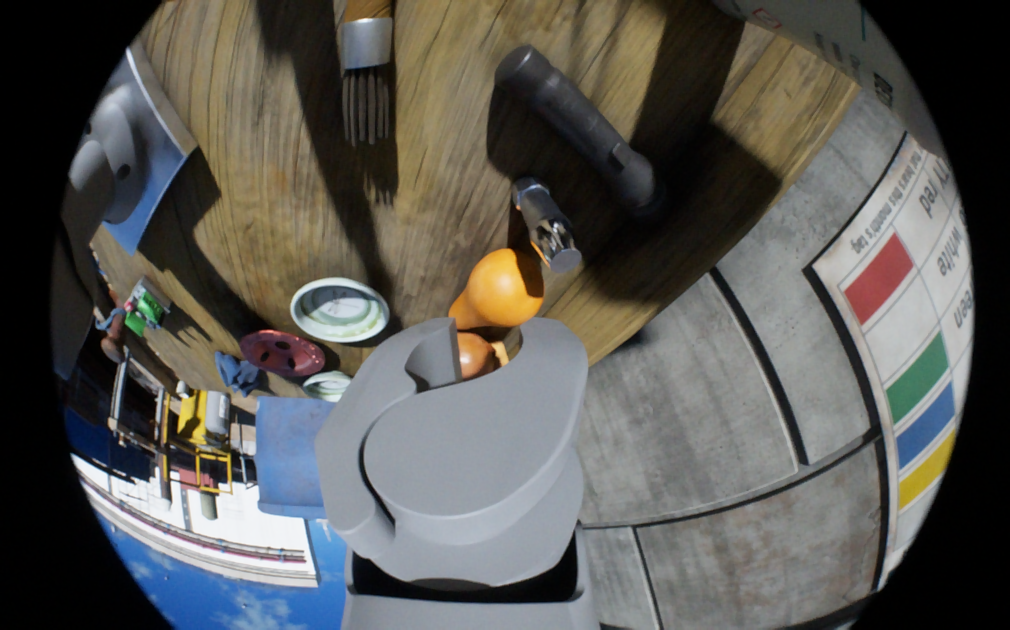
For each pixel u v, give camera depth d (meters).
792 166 0.120
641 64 0.133
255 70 0.073
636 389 0.307
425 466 0.054
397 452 0.057
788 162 0.122
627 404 0.316
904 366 0.054
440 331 0.125
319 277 0.219
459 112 0.146
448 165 0.176
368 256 0.220
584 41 0.119
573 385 0.080
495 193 0.206
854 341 0.105
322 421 0.502
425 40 0.103
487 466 0.055
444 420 0.068
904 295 0.058
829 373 0.126
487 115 0.153
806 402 0.141
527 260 0.239
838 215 0.116
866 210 0.087
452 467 0.054
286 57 0.078
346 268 0.222
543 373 0.087
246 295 0.199
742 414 0.195
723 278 0.225
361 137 0.120
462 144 0.166
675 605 0.181
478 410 0.072
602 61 0.131
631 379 0.315
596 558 0.310
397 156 0.159
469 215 0.217
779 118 0.118
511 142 0.173
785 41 0.080
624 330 0.266
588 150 0.159
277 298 0.218
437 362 0.125
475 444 0.061
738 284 0.211
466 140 0.164
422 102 0.134
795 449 0.143
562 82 0.121
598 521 0.323
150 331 0.156
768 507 0.145
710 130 0.177
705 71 0.135
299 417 0.487
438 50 0.110
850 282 0.110
